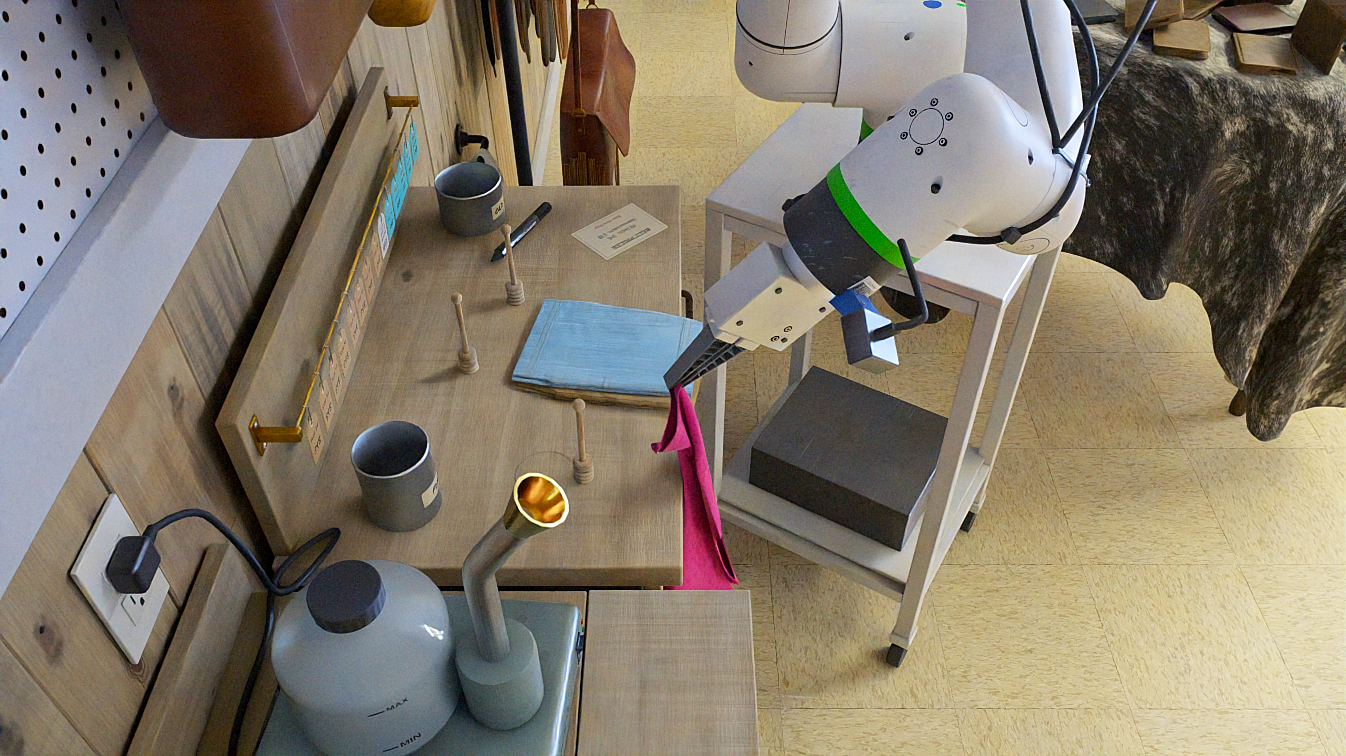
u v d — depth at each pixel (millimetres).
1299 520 2114
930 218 802
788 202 898
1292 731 1789
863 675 1874
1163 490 2173
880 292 2555
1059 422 2316
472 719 799
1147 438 2279
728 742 836
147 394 802
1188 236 1868
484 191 1404
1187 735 1786
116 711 760
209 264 910
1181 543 2076
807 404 1915
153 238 773
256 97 711
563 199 1419
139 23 674
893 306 2533
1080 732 1792
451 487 1056
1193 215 1828
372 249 1132
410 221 1386
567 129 1772
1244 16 1802
